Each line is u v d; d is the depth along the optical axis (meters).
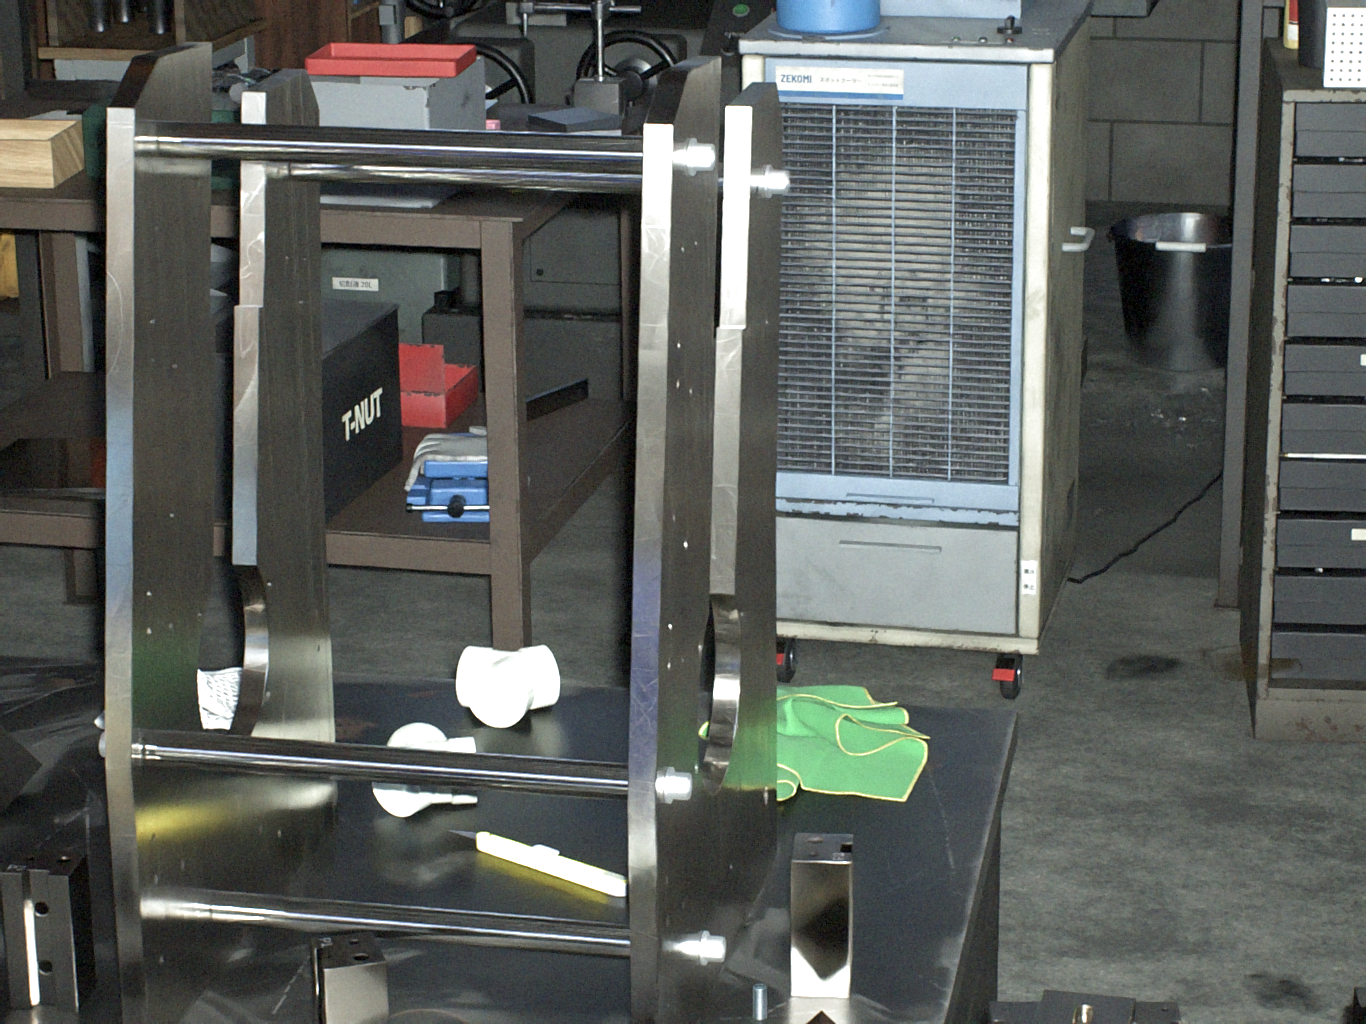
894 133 4.503
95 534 4.420
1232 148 7.841
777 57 4.516
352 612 5.164
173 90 2.307
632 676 2.214
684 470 2.255
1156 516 5.589
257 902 2.468
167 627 2.352
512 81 5.914
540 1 6.045
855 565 4.709
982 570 4.667
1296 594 4.544
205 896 2.460
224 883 2.500
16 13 6.139
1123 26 7.815
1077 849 4.256
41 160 4.314
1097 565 5.345
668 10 6.193
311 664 2.676
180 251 2.337
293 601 2.623
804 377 4.644
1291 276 4.436
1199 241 6.634
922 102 4.482
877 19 4.545
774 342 2.558
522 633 4.314
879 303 4.580
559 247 6.144
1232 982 3.881
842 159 4.586
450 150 2.239
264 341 2.522
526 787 2.266
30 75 6.203
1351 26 4.322
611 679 4.868
